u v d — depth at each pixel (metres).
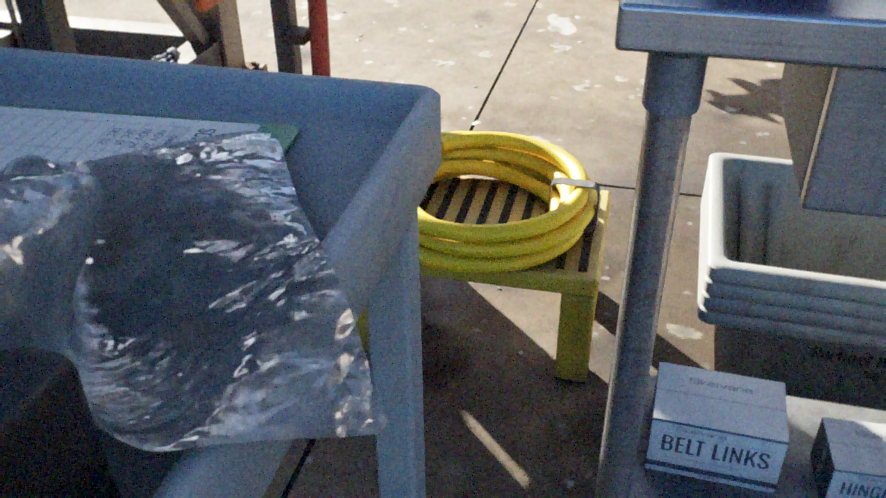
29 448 0.284
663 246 0.782
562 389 1.574
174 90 0.695
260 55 3.010
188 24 2.365
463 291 1.831
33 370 0.293
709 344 1.679
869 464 1.021
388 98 0.654
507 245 1.424
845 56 0.621
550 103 2.648
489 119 2.554
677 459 1.087
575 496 1.367
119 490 0.358
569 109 2.610
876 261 1.637
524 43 3.092
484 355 1.656
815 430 1.165
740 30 0.629
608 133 2.469
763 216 1.659
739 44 0.634
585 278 1.455
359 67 2.909
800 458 1.123
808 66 0.774
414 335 0.739
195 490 0.331
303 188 0.572
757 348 1.432
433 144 0.639
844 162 0.692
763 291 1.330
